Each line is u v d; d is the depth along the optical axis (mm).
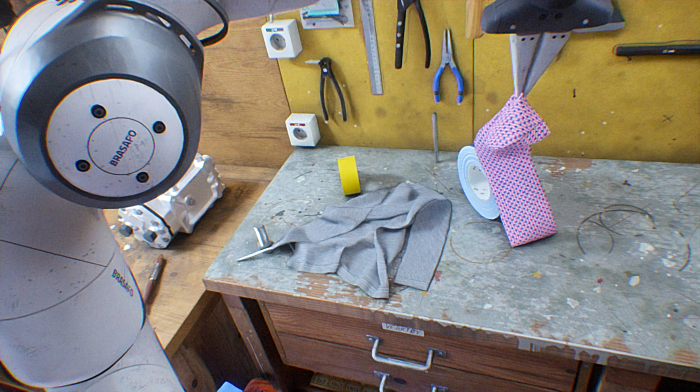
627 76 911
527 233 857
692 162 972
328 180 1136
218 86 1263
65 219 326
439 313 791
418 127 1137
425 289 831
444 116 1095
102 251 359
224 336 1313
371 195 1042
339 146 1246
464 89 1038
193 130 281
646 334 702
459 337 789
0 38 1429
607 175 986
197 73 291
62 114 237
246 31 1129
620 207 909
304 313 925
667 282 764
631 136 980
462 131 1104
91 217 350
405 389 978
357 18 1018
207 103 1314
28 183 305
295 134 1235
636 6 835
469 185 960
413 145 1174
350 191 1045
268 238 966
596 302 758
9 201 298
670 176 952
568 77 949
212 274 952
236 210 1256
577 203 937
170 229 1138
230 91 1260
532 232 855
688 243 817
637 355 680
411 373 931
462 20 948
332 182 1127
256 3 323
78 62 237
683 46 839
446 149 1149
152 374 463
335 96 1160
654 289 758
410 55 1030
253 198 1285
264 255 970
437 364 887
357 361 972
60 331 344
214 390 1291
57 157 245
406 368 843
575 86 955
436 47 1000
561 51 922
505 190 842
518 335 736
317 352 1004
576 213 916
